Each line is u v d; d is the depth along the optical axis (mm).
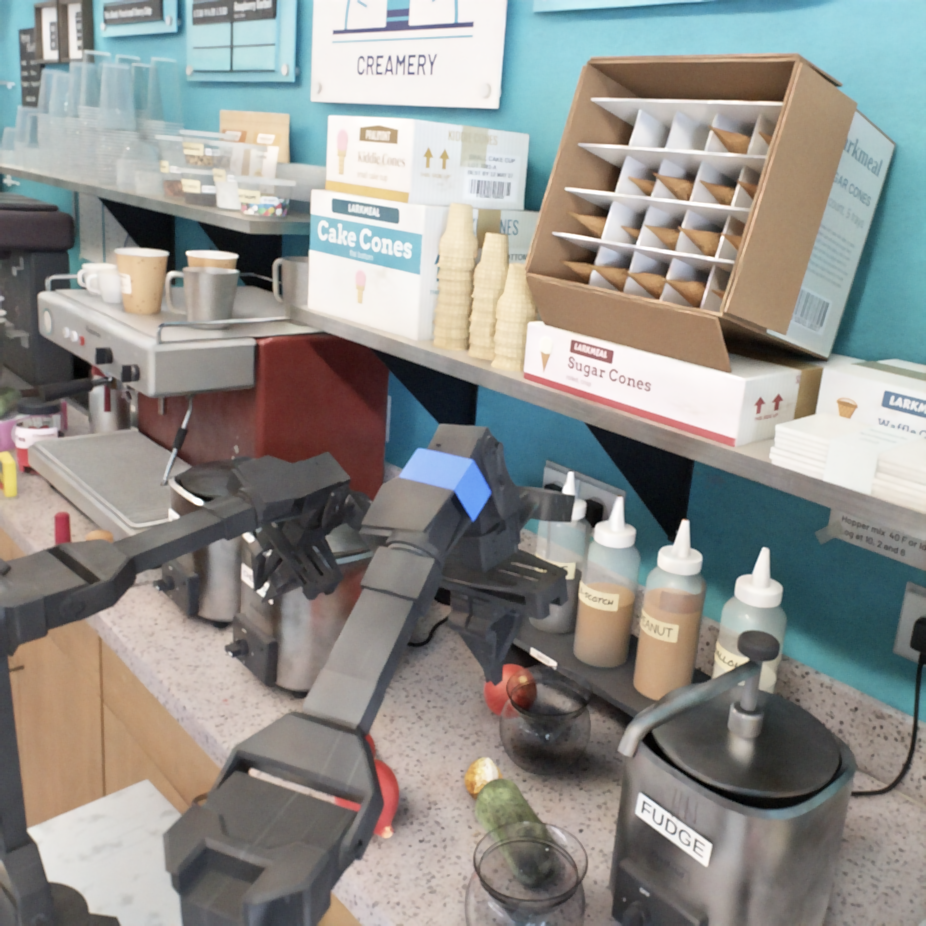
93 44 2880
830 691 1255
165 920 1030
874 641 1227
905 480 866
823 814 857
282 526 1110
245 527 963
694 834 851
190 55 2377
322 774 581
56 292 1866
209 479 1448
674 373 1049
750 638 894
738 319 982
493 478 741
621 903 915
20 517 1771
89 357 1683
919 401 963
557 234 1164
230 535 952
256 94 2212
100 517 1647
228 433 1743
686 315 990
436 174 1401
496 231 1470
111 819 1172
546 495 815
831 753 900
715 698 970
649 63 1079
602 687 1214
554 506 819
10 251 2418
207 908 518
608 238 1156
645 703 1186
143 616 1455
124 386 1780
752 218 952
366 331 1459
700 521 1410
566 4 1453
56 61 3035
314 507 1038
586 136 1170
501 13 1558
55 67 3145
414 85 1744
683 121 1112
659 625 1169
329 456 1058
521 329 1261
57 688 1739
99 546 886
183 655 1358
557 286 1121
